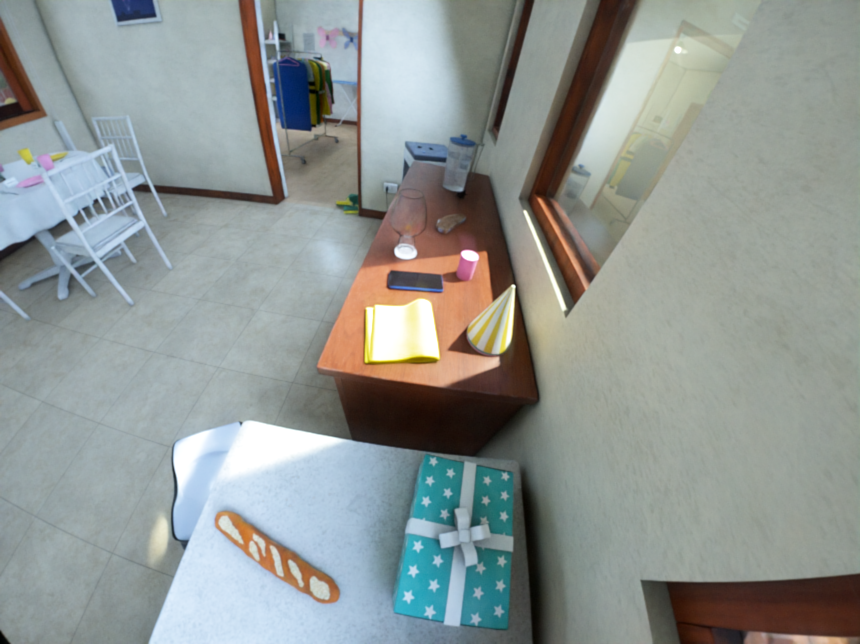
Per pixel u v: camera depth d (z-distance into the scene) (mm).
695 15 1250
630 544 251
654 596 213
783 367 153
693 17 1261
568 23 607
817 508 112
